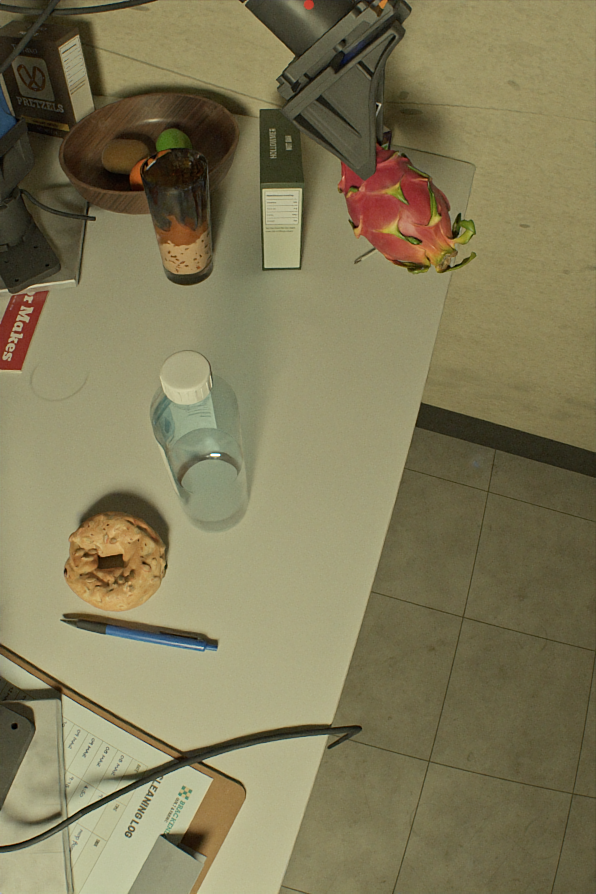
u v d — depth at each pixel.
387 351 0.683
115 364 0.662
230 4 0.765
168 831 0.434
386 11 0.381
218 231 0.773
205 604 0.536
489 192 0.911
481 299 1.103
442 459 1.462
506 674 1.210
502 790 1.090
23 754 0.441
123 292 0.716
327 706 0.495
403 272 0.746
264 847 0.435
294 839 0.439
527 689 1.194
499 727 1.154
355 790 1.089
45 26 0.755
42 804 0.426
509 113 0.790
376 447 0.622
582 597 1.296
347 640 0.524
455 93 0.791
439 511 1.394
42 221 0.755
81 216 0.736
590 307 1.032
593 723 1.156
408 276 0.743
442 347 1.244
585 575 1.323
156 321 0.694
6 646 0.505
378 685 1.195
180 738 0.476
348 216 0.795
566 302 1.042
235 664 0.510
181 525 0.573
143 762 0.461
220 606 0.536
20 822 0.417
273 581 0.549
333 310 0.711
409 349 0.686
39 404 0.633
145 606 0.532
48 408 0.631
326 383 0.659
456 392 1.351
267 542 0.568
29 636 0.511
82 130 0.791
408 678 1.204
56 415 0.627
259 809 0.450
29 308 0.695
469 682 1.201
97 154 0.817
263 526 0.575
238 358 0.671
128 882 0.410
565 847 1.029
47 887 0.393
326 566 0.558
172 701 0.492
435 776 1.105
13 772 0.430
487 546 1.354
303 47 0.396
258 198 0.808
